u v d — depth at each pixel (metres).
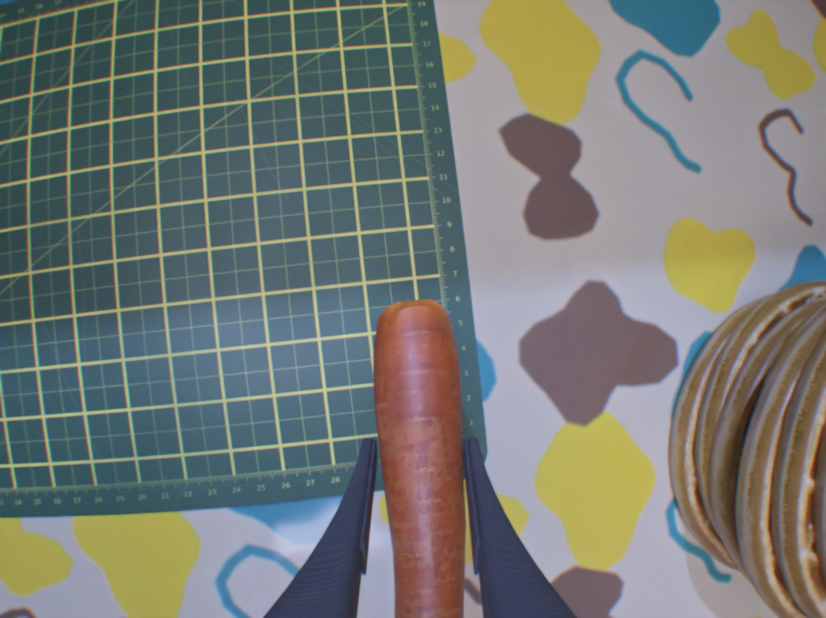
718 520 0.257
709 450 0.268
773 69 0.321
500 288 0.294
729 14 0.319
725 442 0.254
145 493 0.267
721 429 0.259
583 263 0.300
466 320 0.289
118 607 0.265
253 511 0.276
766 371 0.251
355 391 0.281
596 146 0.303
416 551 0.157
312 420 0.278
